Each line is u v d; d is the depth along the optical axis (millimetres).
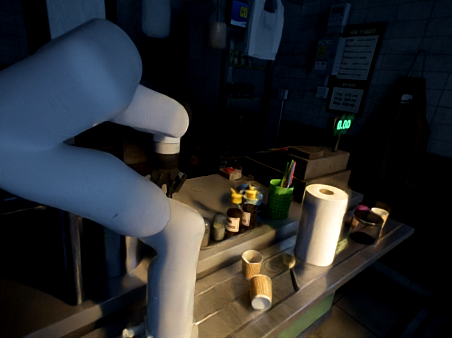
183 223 472
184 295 527
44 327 542
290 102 2636
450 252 1836
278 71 2700
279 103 2741
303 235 883
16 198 897
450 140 1757
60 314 570
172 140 716
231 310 686
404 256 2048
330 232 841
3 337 519
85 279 661
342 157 1278
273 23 1265
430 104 1809
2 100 265
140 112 513
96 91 265
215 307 690
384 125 1973
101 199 322
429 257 1929
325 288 792
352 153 2231
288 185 1015
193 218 486
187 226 472
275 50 1341
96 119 292
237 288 756
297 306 720
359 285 2061
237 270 823
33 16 2980
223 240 819
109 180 325
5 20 2784
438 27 1735
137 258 700
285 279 808
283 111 2715
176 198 1101
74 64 254
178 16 3793
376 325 1743
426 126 1805
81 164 313
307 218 859
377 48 1988
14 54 2896
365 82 2076
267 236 928
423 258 1957
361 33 2057
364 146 2098
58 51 257
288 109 2665
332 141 2349
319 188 886
